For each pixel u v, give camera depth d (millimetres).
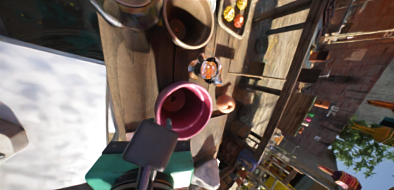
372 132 811
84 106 299
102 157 89
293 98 1002
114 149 101
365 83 2564
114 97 217
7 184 245
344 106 2982
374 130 804
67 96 266
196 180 475
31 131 243
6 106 203
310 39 814
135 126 270
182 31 240
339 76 3079
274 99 3181
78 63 256
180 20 224
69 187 784
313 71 850
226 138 2087
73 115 289
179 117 293
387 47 2183
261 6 1308
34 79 217
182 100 316
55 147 287
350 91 2838
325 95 3381
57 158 299
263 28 1518
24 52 194
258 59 1757
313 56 948
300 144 4191
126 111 243
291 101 1021
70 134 300
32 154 259
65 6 458
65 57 236
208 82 260
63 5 453
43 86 230
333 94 3192
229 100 368
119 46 188
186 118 288
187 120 281
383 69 2276
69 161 323
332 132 3278
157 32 217
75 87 270
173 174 95
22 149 243
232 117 1956
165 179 86
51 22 451
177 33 236
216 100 422
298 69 927
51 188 315
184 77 303
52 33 467
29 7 397
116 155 95
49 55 218
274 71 2376
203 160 498
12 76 195
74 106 284
